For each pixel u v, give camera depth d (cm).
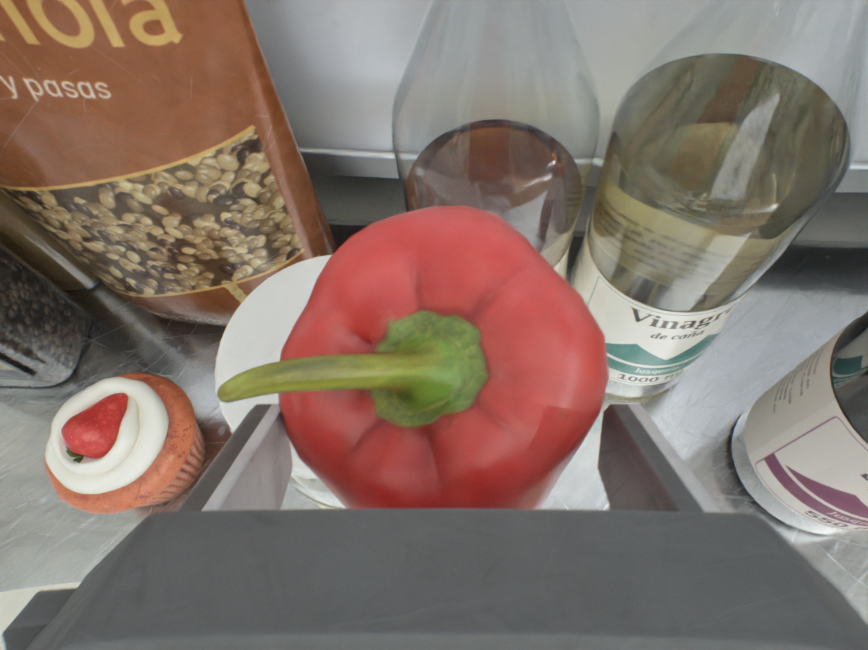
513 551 8.6
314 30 30.4
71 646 7.4
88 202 30.1
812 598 8.0
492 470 13.1
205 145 27.1
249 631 7.5
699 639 7.4
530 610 7.7
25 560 36.3
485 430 13.4
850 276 40.3
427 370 13.7
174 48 23.7
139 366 40.9
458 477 13.3
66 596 9.7
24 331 36.9
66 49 23.8
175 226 30.9
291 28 30.4
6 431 39.6
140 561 8.5
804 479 29.3
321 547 8.7
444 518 9.2
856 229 44.0
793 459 29.3
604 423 15.5
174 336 41.7
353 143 37.2
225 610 7.8
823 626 7.7
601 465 15.9
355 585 8.1
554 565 8.4
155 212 30.1
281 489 15.4
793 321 39.3
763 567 8.4
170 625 7.6
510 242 14.2
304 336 14.8
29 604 9.6
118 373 40.8
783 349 38.6
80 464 31.3
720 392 37.7
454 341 14.3
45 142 27.3
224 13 23.1
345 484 14.3
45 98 25.5
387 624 7.5
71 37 23.4
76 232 32.5
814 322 39.2
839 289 40.0
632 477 13.3
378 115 34.9
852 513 29.0
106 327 42.3
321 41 30.9
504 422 13.3
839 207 44.9
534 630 7.5
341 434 14.4
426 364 13.7
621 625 7.6
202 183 28.6
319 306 14.8
